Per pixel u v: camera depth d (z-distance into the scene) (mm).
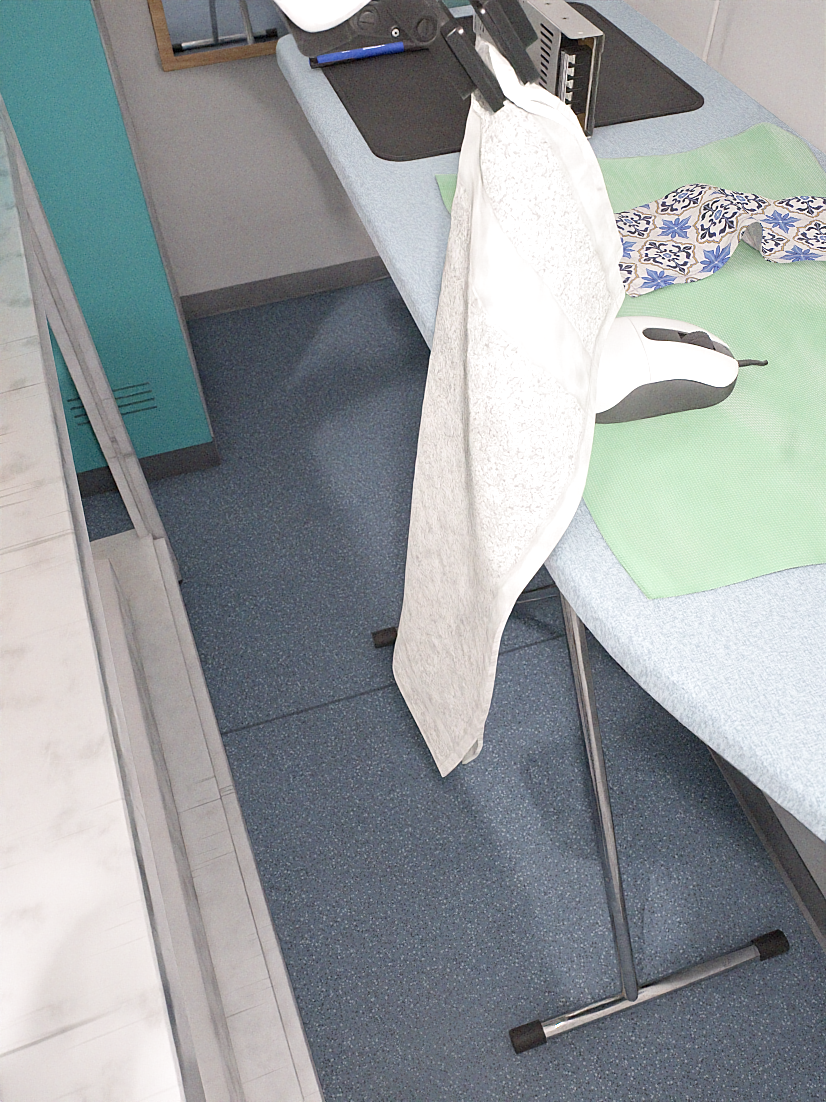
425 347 1953
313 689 1410
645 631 414
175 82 1663
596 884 1201
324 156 1863
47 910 366
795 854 1162
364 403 1841
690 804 1269
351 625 1486
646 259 595
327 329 2006
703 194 617
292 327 2014
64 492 520
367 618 1495
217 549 1601
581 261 417
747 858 1217
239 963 1009
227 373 1917
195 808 1131
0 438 551
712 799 1273
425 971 1137
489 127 374
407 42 833
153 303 1399
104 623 518
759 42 832
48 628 457
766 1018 1088
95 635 461
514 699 1388
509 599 472
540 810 1271
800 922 1160
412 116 753
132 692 1126
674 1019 1091
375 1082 1057
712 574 432
